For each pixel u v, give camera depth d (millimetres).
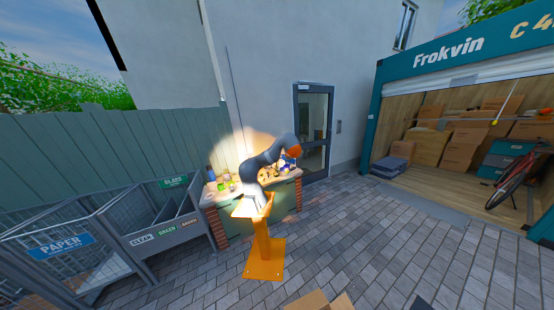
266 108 1808
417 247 1384
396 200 2104
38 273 840
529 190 1984
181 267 1370
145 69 2437
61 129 1036
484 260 1227
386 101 2636
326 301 879
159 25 2364
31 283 834
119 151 1234
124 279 1302
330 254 1383
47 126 1001
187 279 1260
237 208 1060
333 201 2195
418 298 1017
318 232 1647
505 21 1222
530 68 1196
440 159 3067
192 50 2675
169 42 2485
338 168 3123
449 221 1651
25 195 1044
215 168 1718
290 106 1985
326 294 1081
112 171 1248
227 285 1192
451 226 1590
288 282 1178
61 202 1151
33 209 1084
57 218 1164
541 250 1271
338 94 2406
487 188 2188
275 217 1791
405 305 988
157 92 2604
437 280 1113
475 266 1188
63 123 1035
